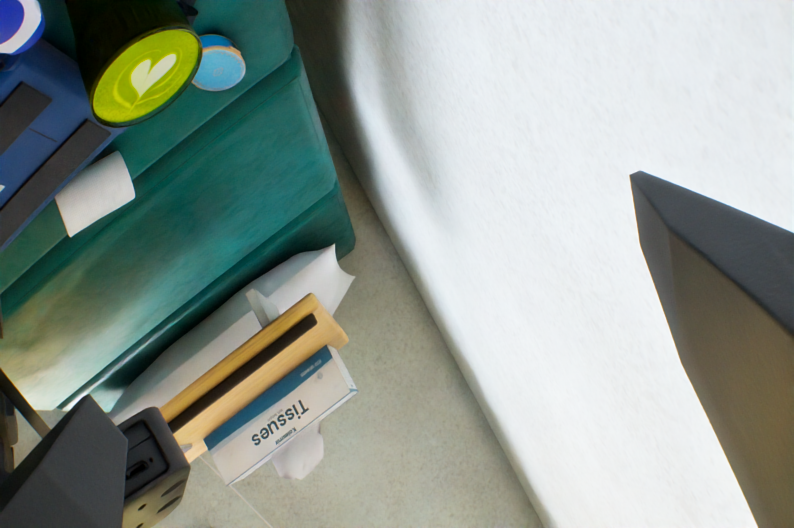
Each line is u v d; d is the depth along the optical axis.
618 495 0.727
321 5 1.000
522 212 0.575
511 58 0.430
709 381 0.066
